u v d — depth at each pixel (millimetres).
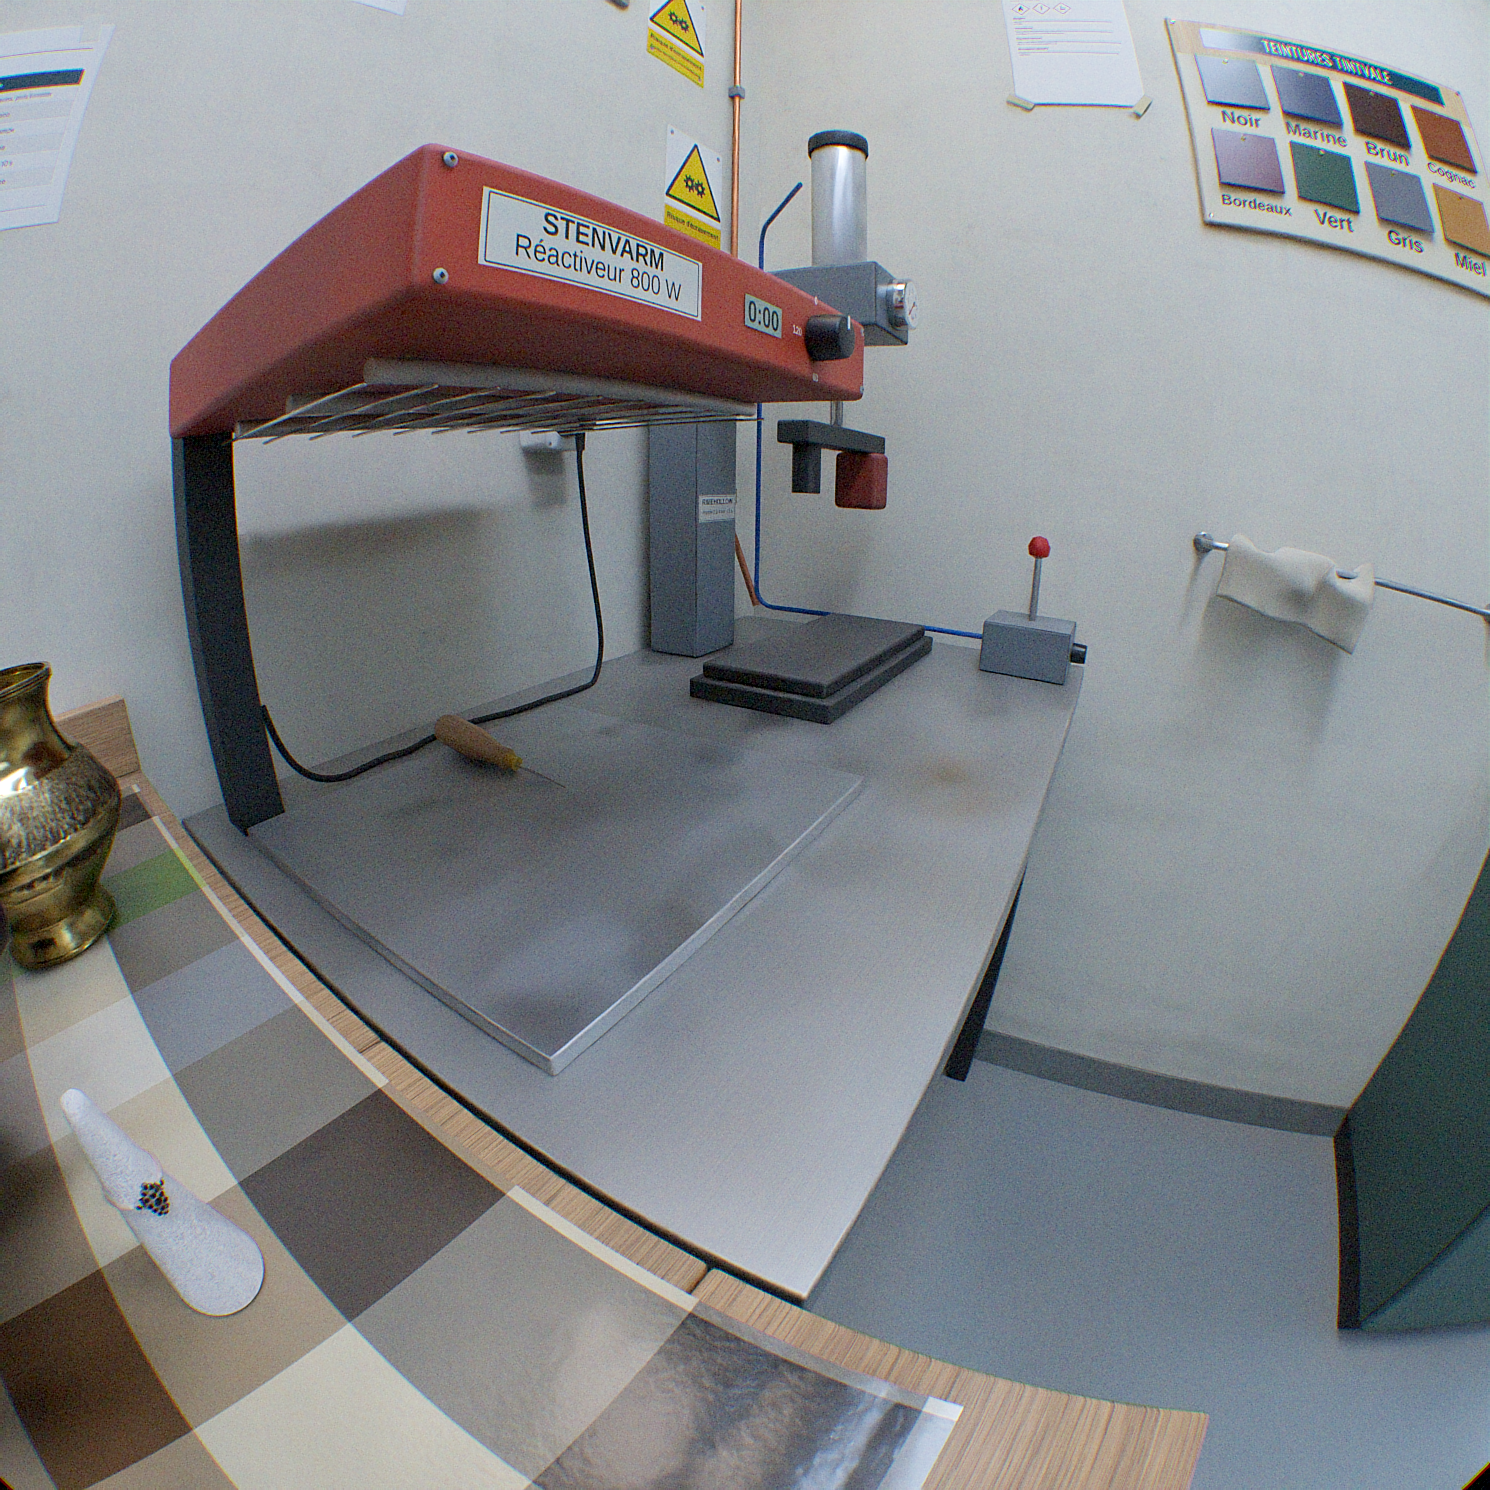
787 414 1087
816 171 644
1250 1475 283
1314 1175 773
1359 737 736
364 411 310
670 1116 249
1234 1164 868
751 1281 180
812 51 810
